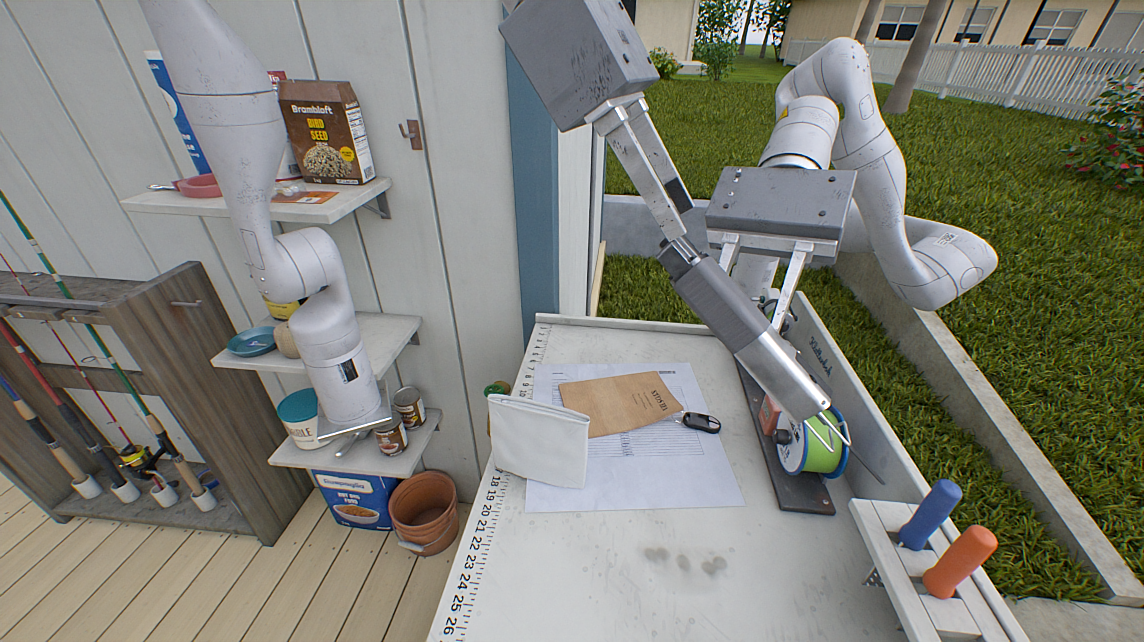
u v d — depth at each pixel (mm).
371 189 904
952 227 607
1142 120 4148
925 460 2046
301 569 1434
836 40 519
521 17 281
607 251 3842
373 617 1324
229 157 502
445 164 956
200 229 1104
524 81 837
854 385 706
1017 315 2635
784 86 568
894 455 596
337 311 664
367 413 770
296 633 1284
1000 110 8839
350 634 1285
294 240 603
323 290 650
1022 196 3750
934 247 601
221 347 1236
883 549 482
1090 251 3157
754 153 5093
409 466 1196
